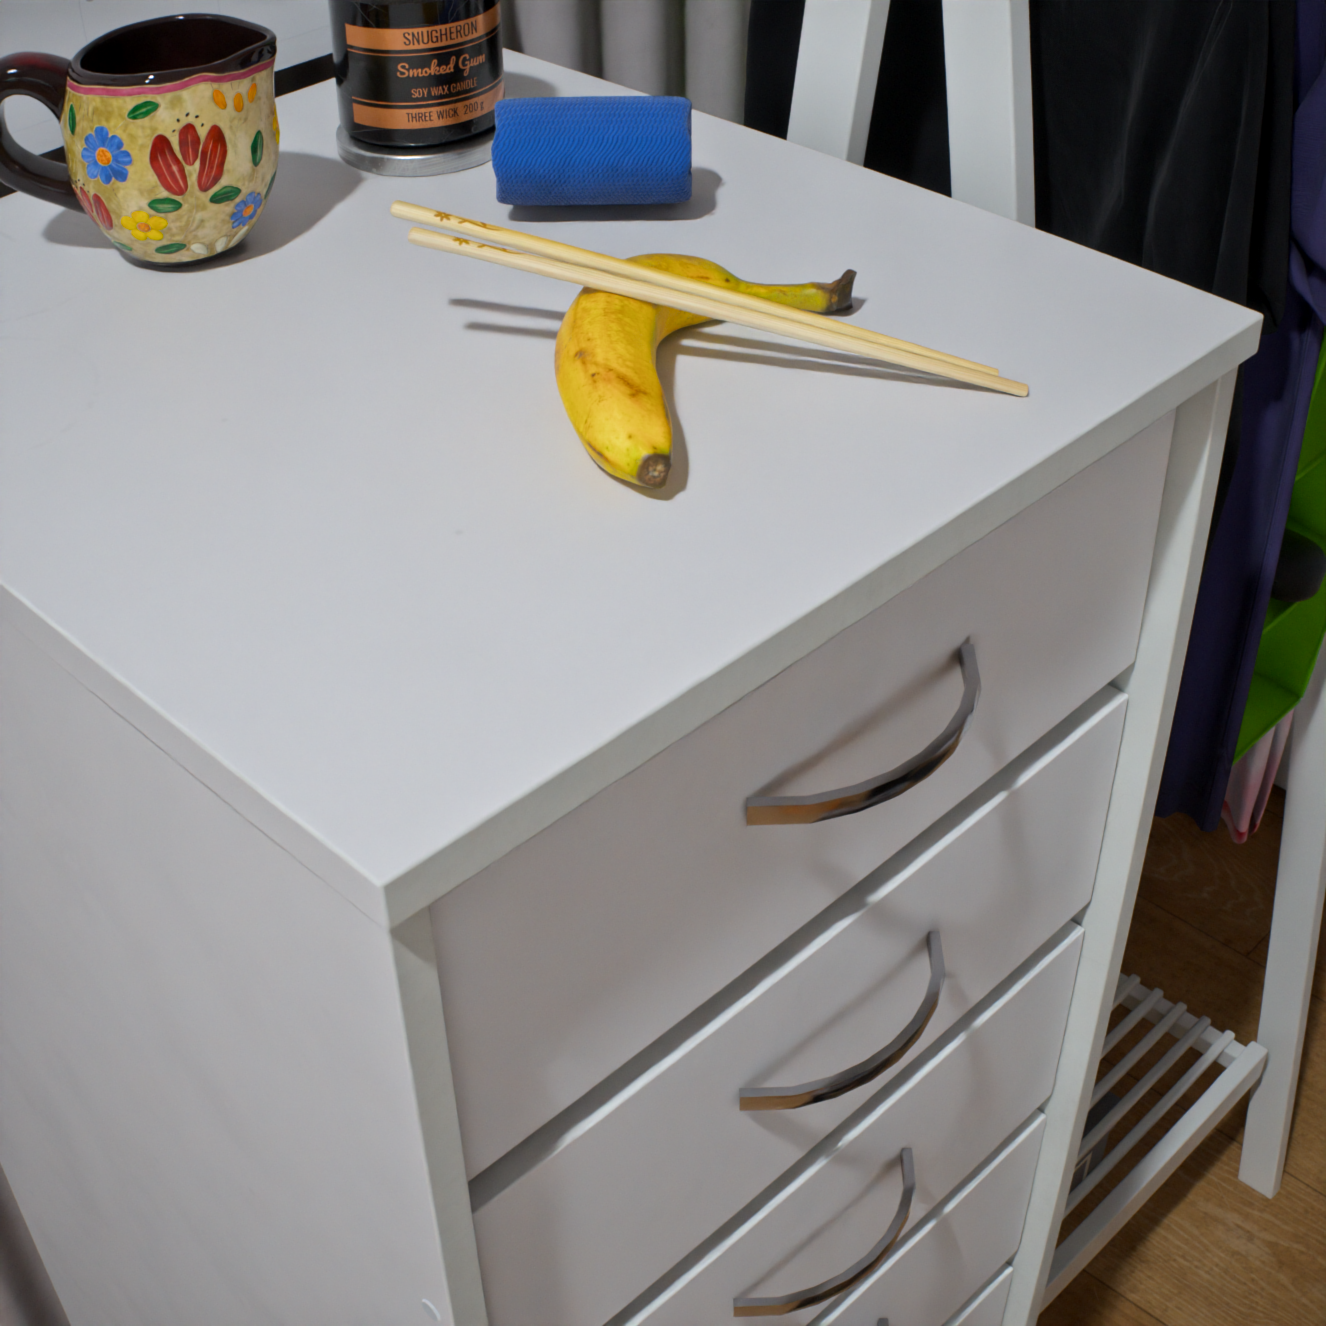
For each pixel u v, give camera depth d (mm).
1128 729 902
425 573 618
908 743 741
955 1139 984
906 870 796
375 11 837
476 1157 642
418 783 535
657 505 649
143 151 751
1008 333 748
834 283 756
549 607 602
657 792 624
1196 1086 1855
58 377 733
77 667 599
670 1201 767
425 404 708
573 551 627
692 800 642
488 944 592
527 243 706
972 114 893
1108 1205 1493
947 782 782
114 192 763
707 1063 736
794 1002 768
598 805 602
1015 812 848
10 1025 941
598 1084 706
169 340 755
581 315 691
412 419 699
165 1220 892
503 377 723
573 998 642
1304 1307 1636
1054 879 921
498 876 580
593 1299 757
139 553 631
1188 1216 1727
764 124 1086
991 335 746
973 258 804
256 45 760
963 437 683
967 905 855
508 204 826
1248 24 796
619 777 562
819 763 695
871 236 822
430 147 881
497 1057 624
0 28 864
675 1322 827
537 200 821
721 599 604
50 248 833
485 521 643
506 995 611
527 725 555
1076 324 754
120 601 609
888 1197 950
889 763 736
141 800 624
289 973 596
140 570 623
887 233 824
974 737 783
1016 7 852
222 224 786
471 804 528
